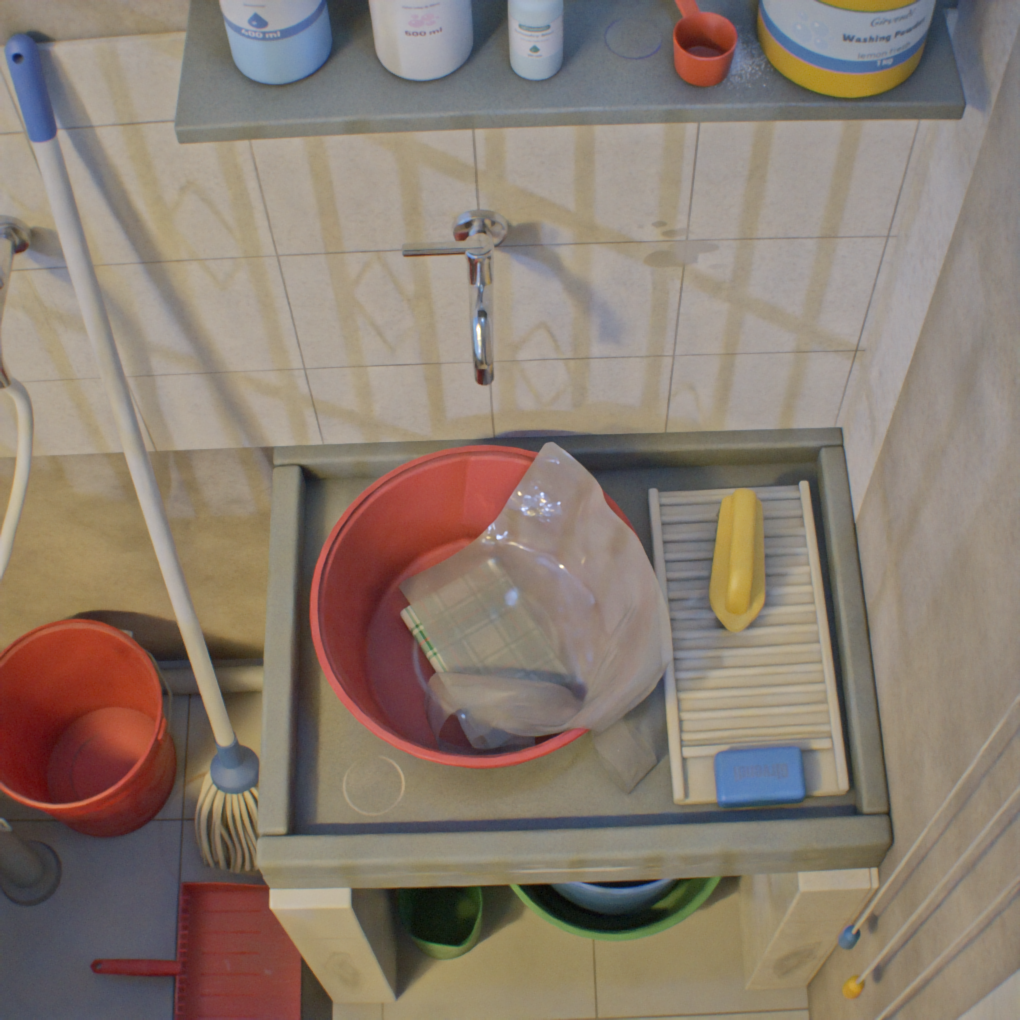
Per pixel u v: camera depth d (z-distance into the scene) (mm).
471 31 1174
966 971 1346
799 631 1774
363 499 1721
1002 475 1221
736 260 1569
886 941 1673
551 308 1635
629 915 2239
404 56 1157
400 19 1122
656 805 1702
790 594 1797
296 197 1467
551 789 1713
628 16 1208
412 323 1652
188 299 1602
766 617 1785
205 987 2203
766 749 1685
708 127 1395
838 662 1771
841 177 1458
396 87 1180
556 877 1693
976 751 1314
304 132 1178
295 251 1539
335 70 1189
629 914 2213
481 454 1749
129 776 2092
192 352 1686
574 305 1631
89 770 2355
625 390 1776
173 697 2410
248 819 2144
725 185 1467
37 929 2247
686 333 1680
